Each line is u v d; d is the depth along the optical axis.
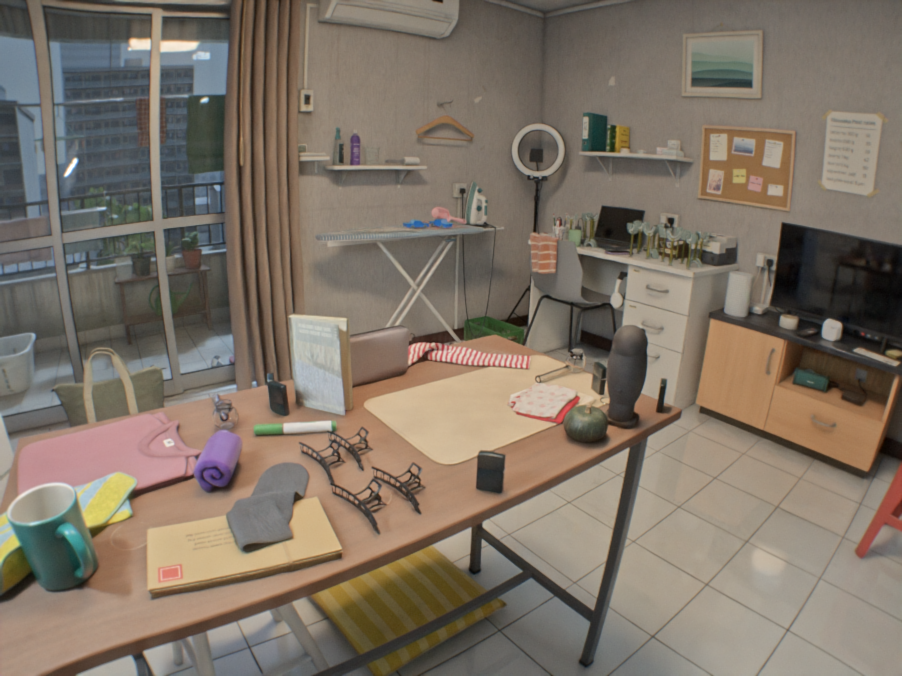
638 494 1.881
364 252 3.007
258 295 2.628
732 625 1.216
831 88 1.963
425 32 2.749
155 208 2.284
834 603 1.228
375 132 2.835
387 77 2.775
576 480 1.984
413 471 0.729
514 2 3.113
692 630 1.221
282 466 0.717
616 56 2.938
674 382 2.466
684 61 2.560
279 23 2.178
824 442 1.961
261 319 2.667
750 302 2.461
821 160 2.100
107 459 0.676
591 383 1.012
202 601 0.460
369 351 1.007
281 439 0.798
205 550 0.519
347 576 0.537
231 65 2.098
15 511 0.425
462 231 2.868
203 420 0.842
